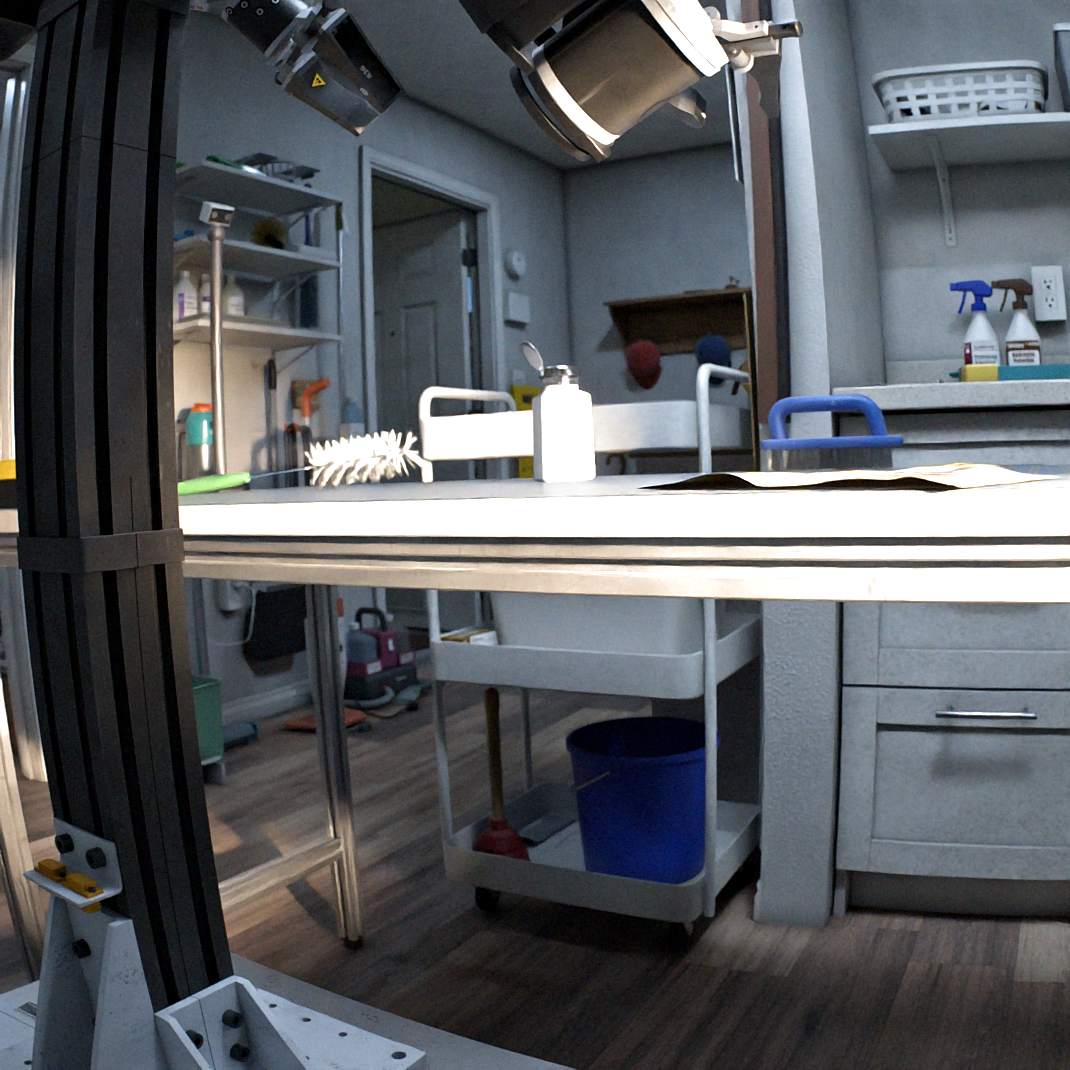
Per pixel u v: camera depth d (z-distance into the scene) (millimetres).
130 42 413
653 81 395
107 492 426
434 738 2917
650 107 411
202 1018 440
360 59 689
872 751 1520
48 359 413
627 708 3193
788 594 520
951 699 1452
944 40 1880
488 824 1812
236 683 3114
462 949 1556
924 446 1460
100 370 423
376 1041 514
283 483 3333
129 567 428
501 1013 1338
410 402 4802
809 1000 1305
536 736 2904
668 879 1581
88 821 425
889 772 1515
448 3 3063
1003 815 1420
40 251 416
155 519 453
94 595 412
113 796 415
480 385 4618
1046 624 1378
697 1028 1263
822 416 1501
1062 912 1419
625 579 569
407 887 1823
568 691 1518
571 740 1700
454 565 637
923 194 1950
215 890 466
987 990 1237
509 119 4332
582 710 3195
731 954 1485
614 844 1584
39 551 423
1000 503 451
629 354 4950
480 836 1702
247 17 669
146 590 439
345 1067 484
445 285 4629
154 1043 416
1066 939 1336
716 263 4819
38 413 420
